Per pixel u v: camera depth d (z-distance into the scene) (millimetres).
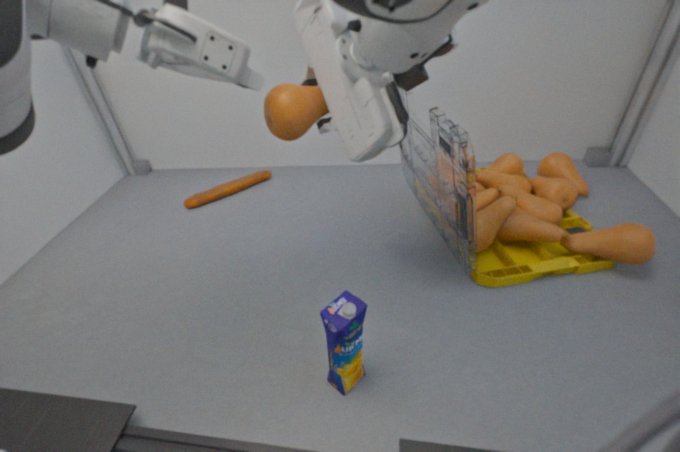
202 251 782
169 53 300
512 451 420
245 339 587
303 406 490
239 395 512
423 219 782
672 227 677
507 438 431
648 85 742
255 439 463
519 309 572
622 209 733
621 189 786
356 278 666
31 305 709
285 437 461
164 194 1004
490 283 607
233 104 961
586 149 880
